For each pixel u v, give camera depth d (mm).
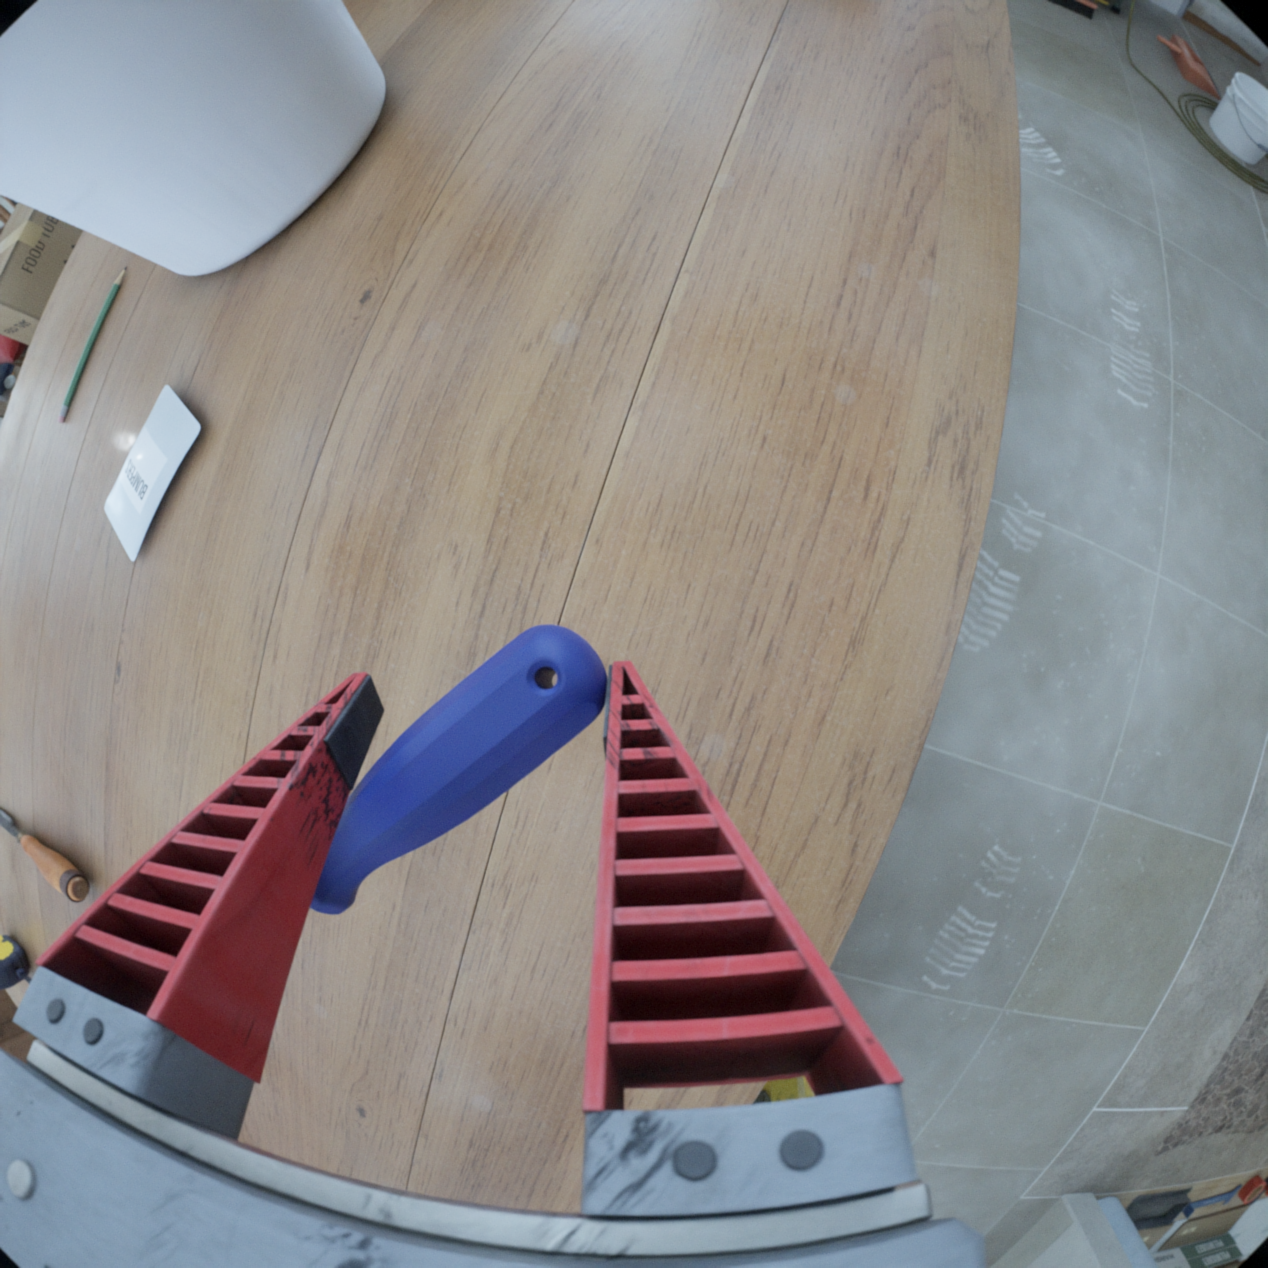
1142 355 805
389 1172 256
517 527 242
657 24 237
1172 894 773
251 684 272
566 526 238
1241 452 748
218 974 67
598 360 237
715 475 226
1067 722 847
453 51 267
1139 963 779
